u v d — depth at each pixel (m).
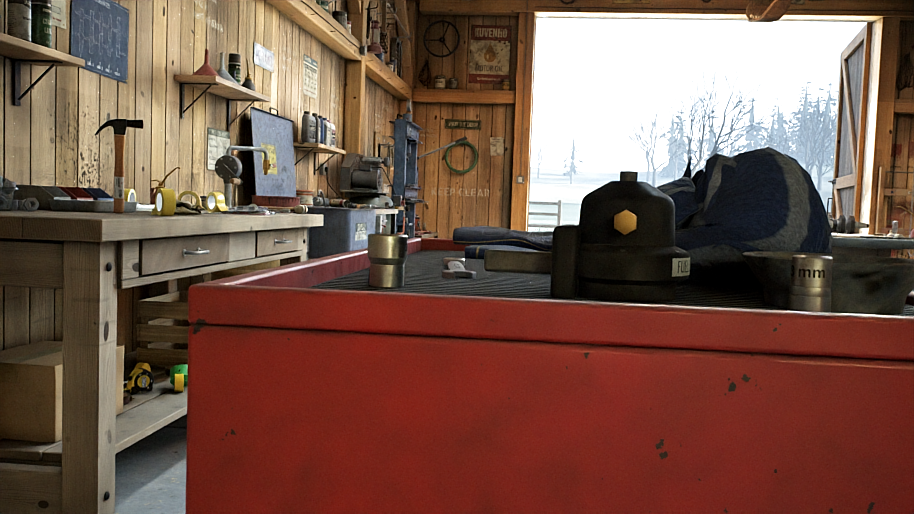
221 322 0.429
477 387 0.417
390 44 9.057
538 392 0.414
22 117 2.795
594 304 0.410
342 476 0.427
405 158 7.484
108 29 3.305
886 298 0.540
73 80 3.087
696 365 0.405
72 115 3.090
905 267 0.525
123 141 2.470
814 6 9.161
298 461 0.429
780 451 0.404
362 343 0.422
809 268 0.460
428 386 0.420
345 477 0.427
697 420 0.407
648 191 0.576
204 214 2.808
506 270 0.614
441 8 9.584
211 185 4.392
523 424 0.416
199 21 4.157
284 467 0.430
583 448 0.413
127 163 3.505
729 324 0.403
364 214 5.092
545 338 0.413
